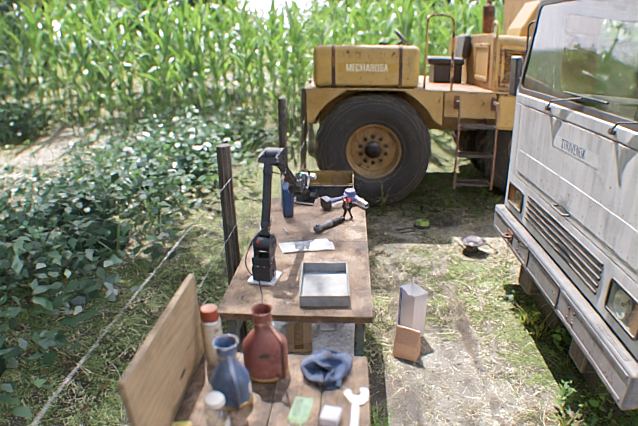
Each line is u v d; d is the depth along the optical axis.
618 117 1.958
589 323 2.096
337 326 2.658
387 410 2.423
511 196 3.486
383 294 3.607
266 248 2.002
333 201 2.928
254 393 1.371
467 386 2.578
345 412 1.294
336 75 4.882
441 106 4.898
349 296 1.832
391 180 5.300
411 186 5.307
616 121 1.972
